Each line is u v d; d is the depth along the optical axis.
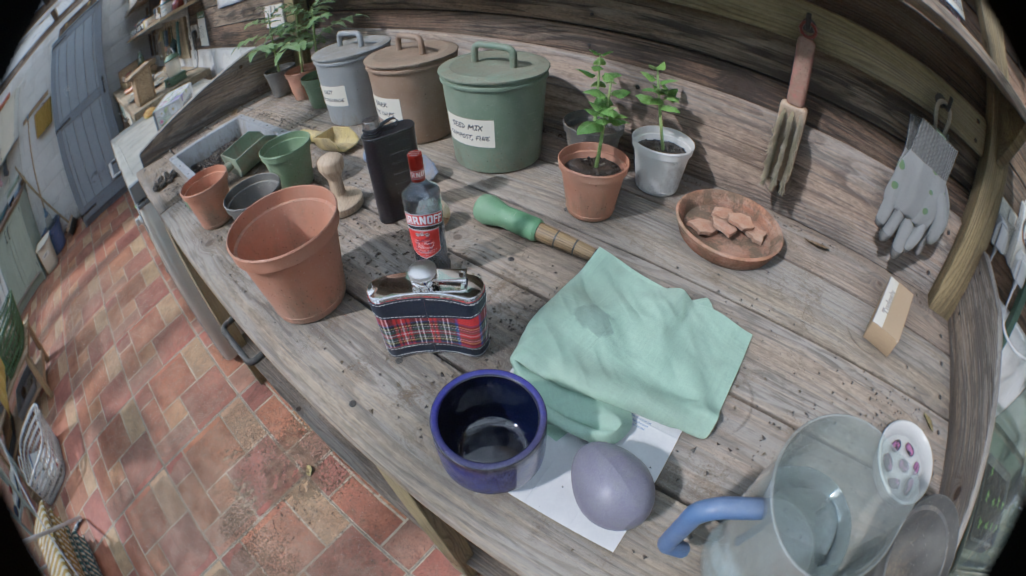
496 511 0.342
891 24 0.334
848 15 0.382
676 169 0.600
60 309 1.753
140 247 2.122
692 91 0.595
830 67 0.455
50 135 1.821
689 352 0.435
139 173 0.849
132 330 1.648
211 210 0.601
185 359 1.544
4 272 1.325
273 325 0.486
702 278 0.524
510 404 0.377
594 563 0.307
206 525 1.065
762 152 0.580
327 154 0.586
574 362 0.409
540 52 0.711
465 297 0.393
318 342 0.468
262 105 1.025
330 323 0.487
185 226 0.645
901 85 0.362
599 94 0.501
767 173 0.552
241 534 1.066
